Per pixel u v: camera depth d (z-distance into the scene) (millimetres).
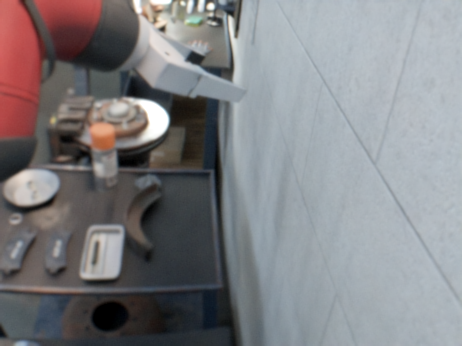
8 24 231
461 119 275
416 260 311
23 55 241
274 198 818
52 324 1008
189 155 2144
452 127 283
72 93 1261
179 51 530
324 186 529
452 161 280
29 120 244
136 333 1025
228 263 1704
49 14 269
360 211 417
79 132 1125
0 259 698
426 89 318
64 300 1103
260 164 993
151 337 531
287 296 687
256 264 1002
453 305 262
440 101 300
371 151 403
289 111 736
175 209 1038
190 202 1080
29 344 401
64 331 946
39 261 740
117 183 1038
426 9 326
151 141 1223
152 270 836
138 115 1254
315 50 607
